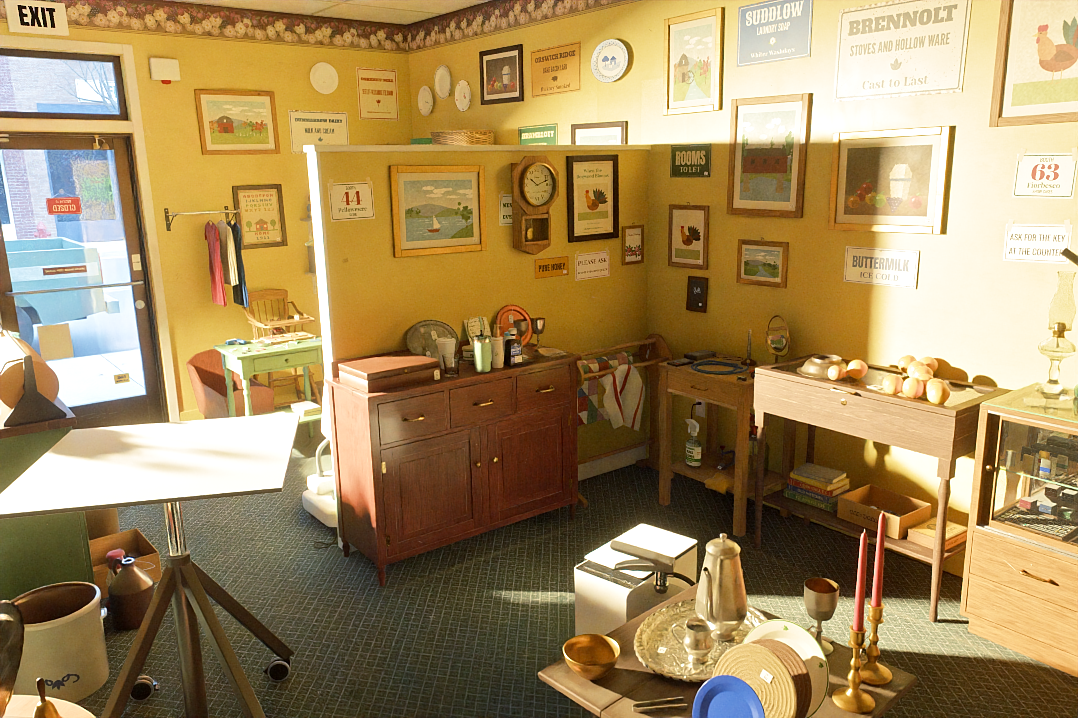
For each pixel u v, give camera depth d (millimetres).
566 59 5385
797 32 4050
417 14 6448
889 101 3745
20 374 3132
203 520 4582
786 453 4400
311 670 3195
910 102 3671
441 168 4098
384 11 6306
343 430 3880
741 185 4438
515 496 4201
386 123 6894
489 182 4304
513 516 4212
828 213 4066
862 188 3898
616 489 4891
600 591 2924
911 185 3714
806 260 4203
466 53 6257
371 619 3542
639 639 2028
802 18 4018
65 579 3298
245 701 2622
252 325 6397
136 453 2651
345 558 4098
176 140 5955
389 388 3698
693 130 4649
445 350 3998
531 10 5588
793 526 4358
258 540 4319
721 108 4476
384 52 6781
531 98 5731
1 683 1770
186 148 6003
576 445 4393
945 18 3504
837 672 1907
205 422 2960
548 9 5452
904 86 3679
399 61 6873
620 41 4939
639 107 4946
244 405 5721
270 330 6372
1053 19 3194
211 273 6108
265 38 6205
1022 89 3310
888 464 4019
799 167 4129
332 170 3787
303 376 6333
